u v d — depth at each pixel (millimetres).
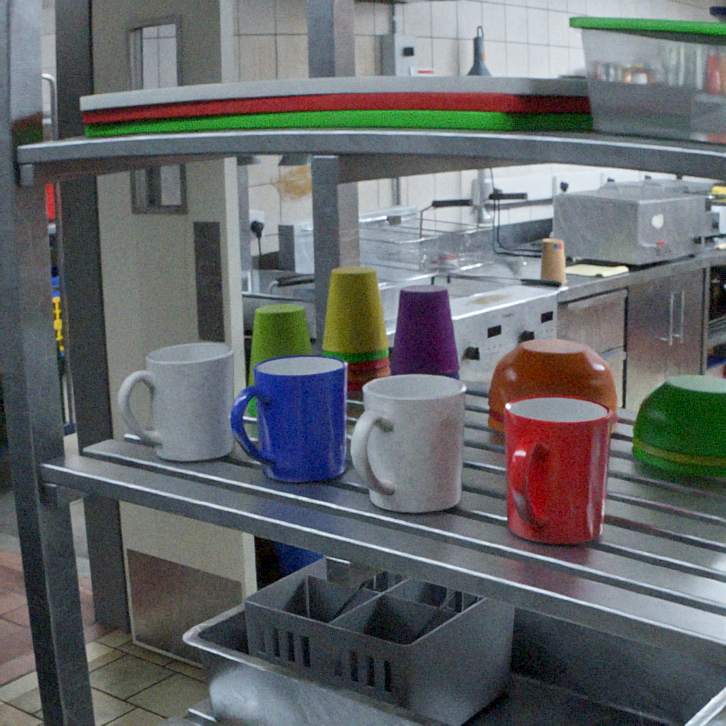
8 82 1003
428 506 1001
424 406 962
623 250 4209
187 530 3400
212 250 2980
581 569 904
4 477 5268
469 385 1377
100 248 3304
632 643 1364
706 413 1075
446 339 1284
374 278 1332
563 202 4277
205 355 1170
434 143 783
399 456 983
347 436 1207
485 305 3556
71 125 3202
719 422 1074
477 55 4147
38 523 1192
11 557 4414
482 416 1261
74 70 3117
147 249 3115
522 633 1450
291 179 3743
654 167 696
